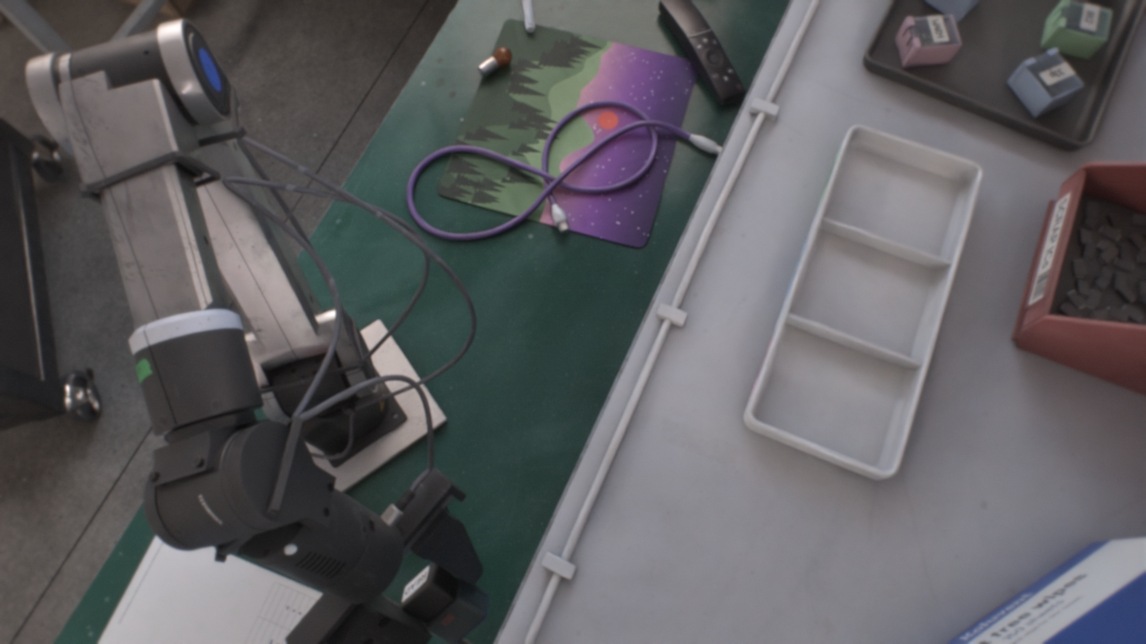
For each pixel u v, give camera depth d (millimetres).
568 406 787
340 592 478
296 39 1946
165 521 402
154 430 406
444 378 802
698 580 406
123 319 1706
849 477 421
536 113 904
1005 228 467
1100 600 329
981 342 444
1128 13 510
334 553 452
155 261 417
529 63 928
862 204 473
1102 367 421
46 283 1572
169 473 398
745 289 460
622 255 841
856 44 516
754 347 448
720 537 413
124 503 1569
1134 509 410
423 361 809
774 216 476
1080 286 429
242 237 562
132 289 415
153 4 1789
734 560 409
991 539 408
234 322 426
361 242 858
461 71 930
